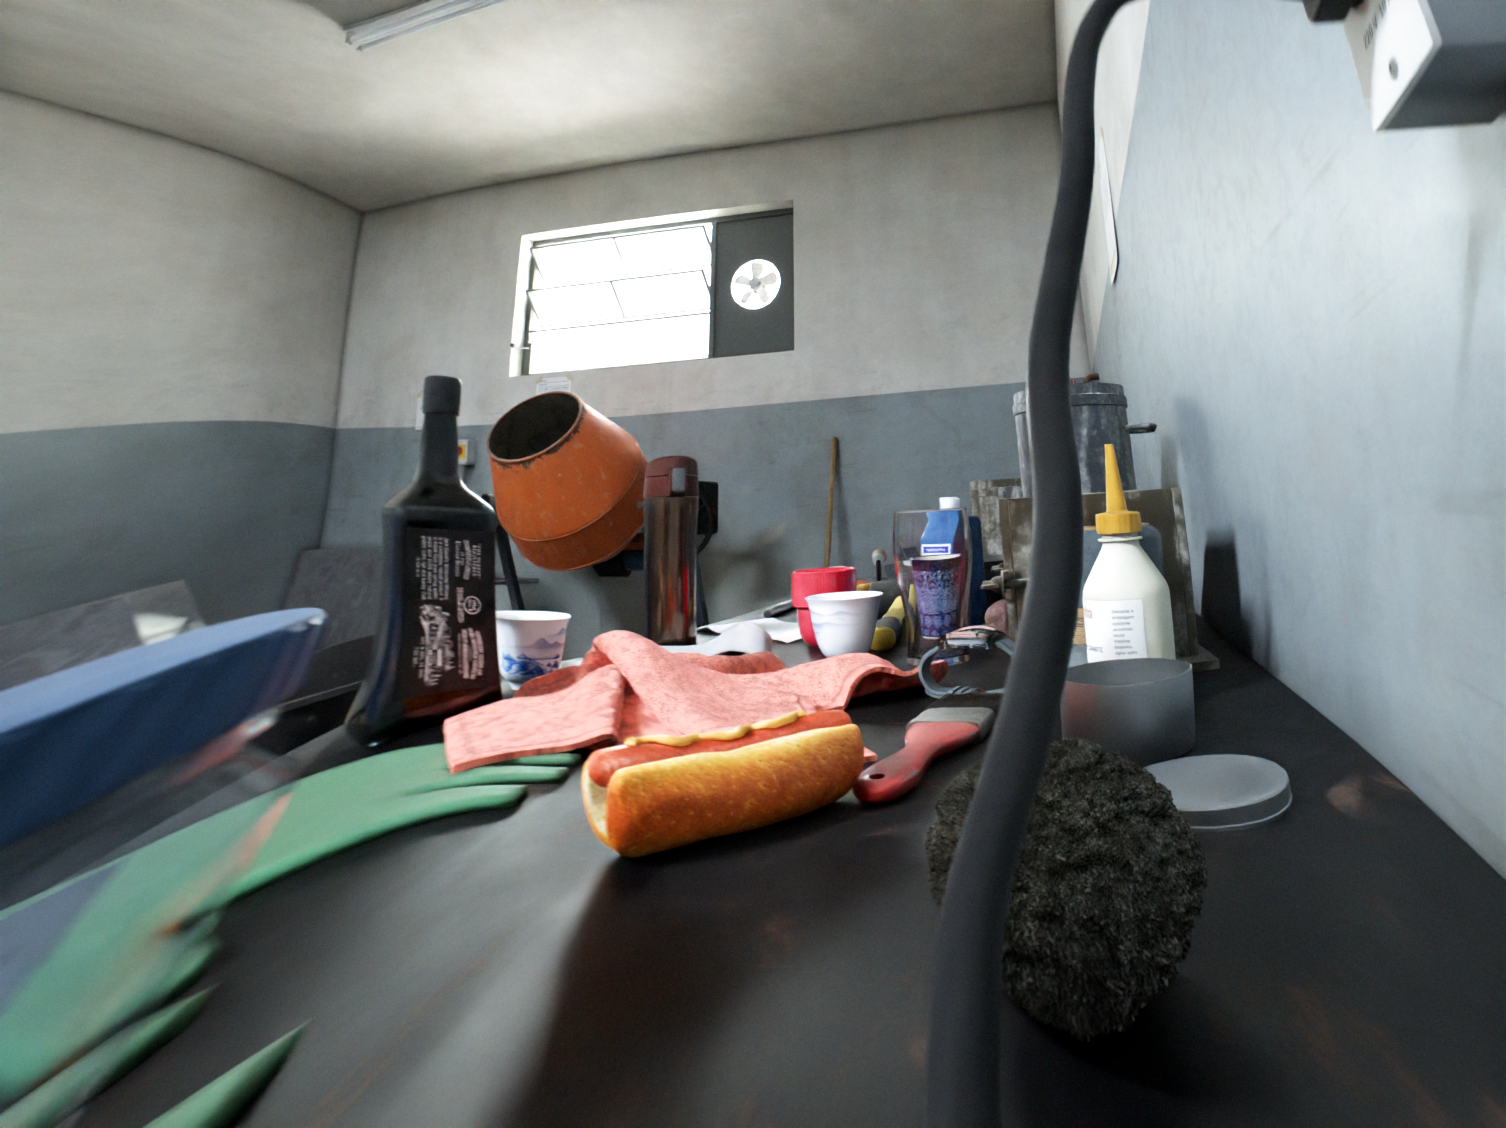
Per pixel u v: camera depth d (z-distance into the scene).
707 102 3.682
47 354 3.260
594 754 0.302
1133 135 1.158
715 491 3.086
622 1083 0.209
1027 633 0.107
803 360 3.714
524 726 0.454
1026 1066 0.194
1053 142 3.794
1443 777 0.300
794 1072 0.199
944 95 3.741
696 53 3.294
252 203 3.793
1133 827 0.205
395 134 3.682
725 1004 0.217
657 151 4.129
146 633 2.897
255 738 1.605
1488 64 0.191
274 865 0.359
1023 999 0.198
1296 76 0.425
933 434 3.497
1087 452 1.003
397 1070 0.241
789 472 3.572
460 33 2.978
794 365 3.716
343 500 3.995
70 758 0.175
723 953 0.234
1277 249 0.503
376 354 4.221
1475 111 0.217
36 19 2.896
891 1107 0.190
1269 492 0.580
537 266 4.277
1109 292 1.920
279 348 3.844
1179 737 0.401
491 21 2.937
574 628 3.543
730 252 4.083
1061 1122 0.187
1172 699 0.406
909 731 0.476
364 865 0.340
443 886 0.304
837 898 0.259
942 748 0.444
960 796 0.228
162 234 3.492
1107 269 1.904
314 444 3.982
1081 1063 0.195
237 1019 0.292
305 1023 0.264
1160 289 1.053
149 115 3.405
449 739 0.436
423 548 0.520
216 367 3.580
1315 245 0.429
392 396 4.115
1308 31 0.394
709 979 0.226
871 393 3.605
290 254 3.963
